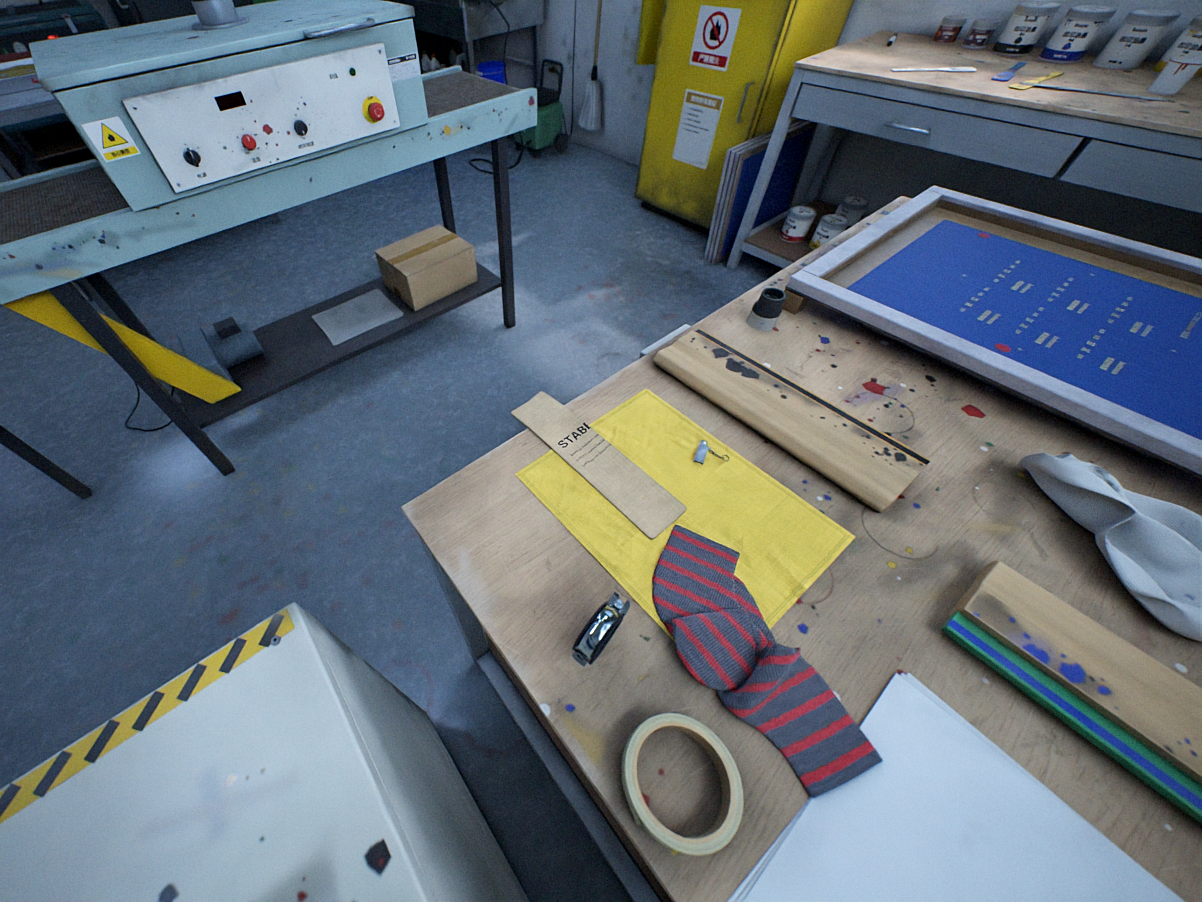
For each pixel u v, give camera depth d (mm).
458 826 627
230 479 1643
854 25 1956
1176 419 565
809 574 504
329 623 1296
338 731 412
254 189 1182
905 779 388
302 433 1763
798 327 769
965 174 1910
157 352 1340
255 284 2472
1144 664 411
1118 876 345
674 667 455
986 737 405
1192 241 1556
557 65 3085
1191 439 517
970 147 1434
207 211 1150
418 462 1640
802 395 638
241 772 397
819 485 575
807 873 356
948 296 742
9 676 1257
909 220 877
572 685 450
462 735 1106
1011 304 720
